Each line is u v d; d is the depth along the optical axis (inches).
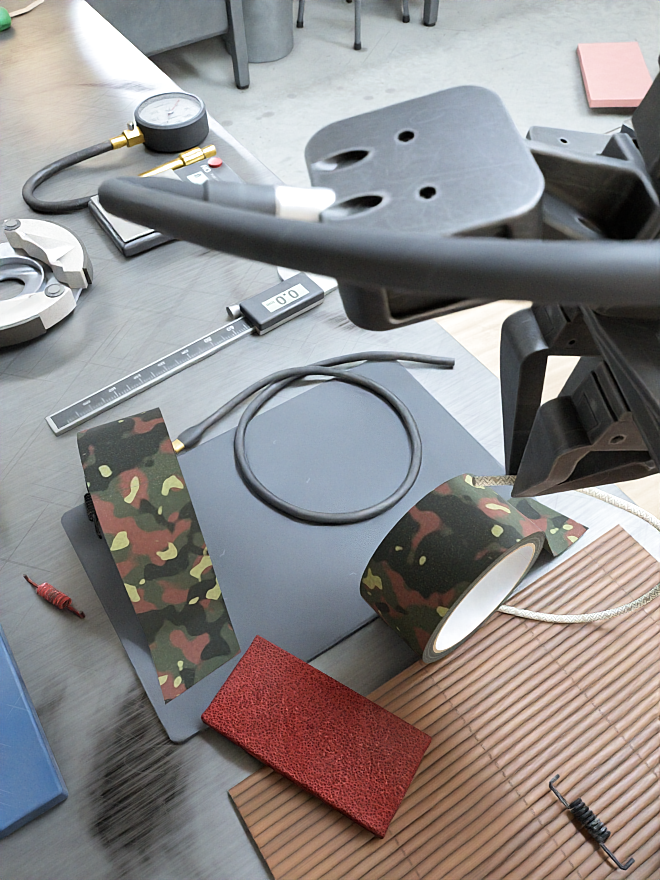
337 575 15.77
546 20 106.88
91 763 13.67
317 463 17.59
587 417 8.68
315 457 17.70
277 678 14.04
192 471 17.53
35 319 19.98
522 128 89.08
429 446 17.83
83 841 12.88
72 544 16.37
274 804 13.03
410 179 6.17
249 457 17.75
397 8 110.41
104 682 14.61
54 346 20.44
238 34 90.84
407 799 13.04
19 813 12.75
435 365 19.69
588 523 16.60
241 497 17.04
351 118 6.76
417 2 111.55
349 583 15.64
